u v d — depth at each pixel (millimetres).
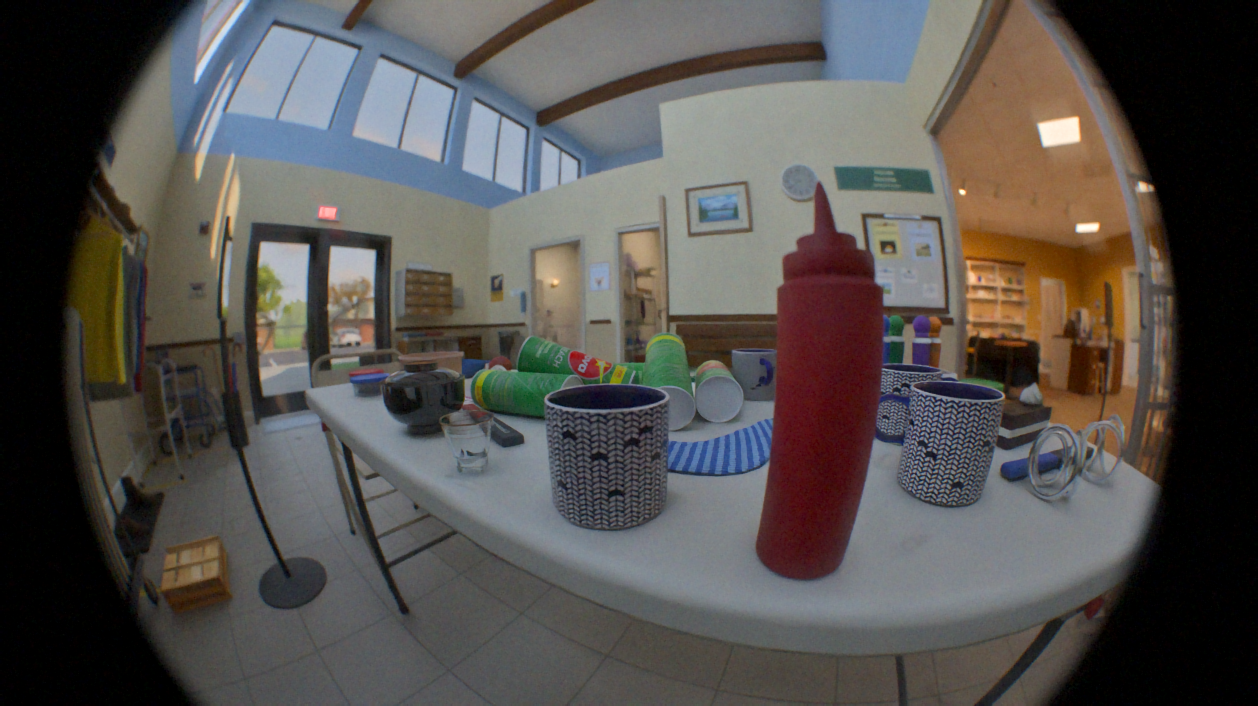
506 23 2991
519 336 4594
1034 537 66
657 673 553
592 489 189
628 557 165
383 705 307
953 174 2320
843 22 1848
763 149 2028
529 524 197
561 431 194
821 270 120
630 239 4882
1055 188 1197
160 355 797
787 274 139
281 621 385
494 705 417
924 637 71
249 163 1535
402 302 3476
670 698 469
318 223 2525
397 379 338
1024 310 3111
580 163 7337
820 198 131
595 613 785
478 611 741
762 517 154
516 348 4546
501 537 196
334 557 791
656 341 505
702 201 2293
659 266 5987
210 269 1411
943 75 819
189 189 929
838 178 1797
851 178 1750
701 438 364
